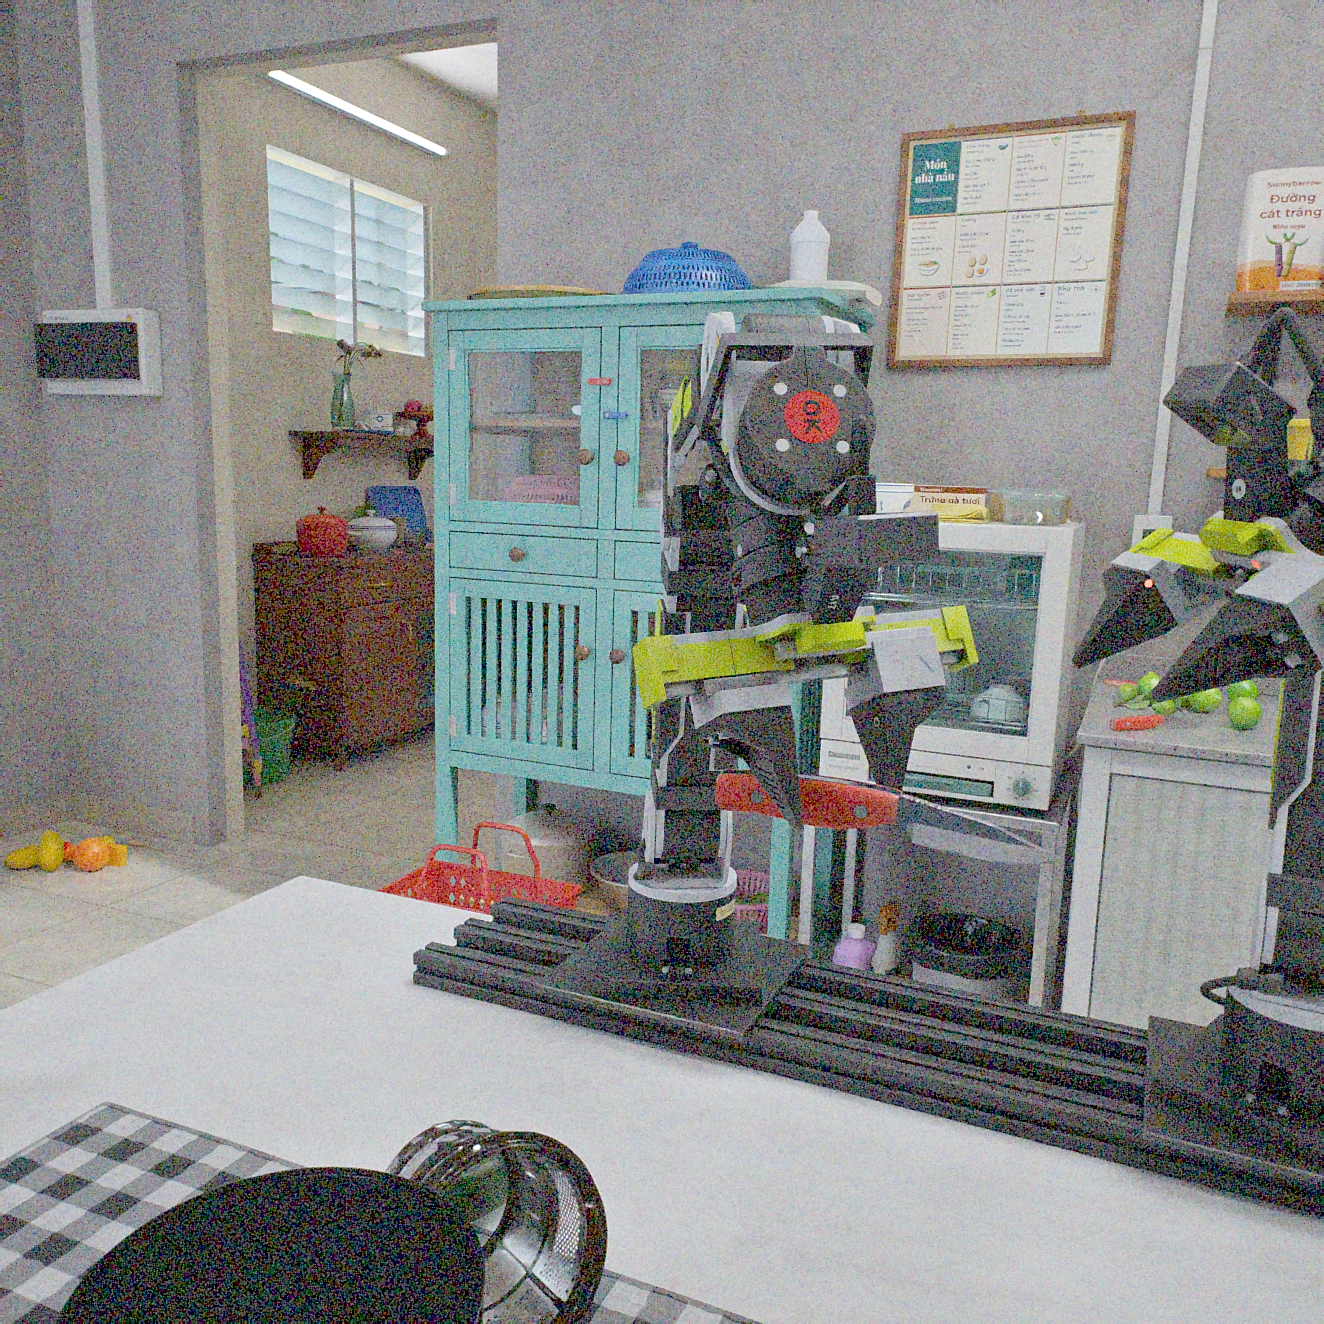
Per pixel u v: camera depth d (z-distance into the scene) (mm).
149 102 3357
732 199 2700
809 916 2424
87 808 3881
